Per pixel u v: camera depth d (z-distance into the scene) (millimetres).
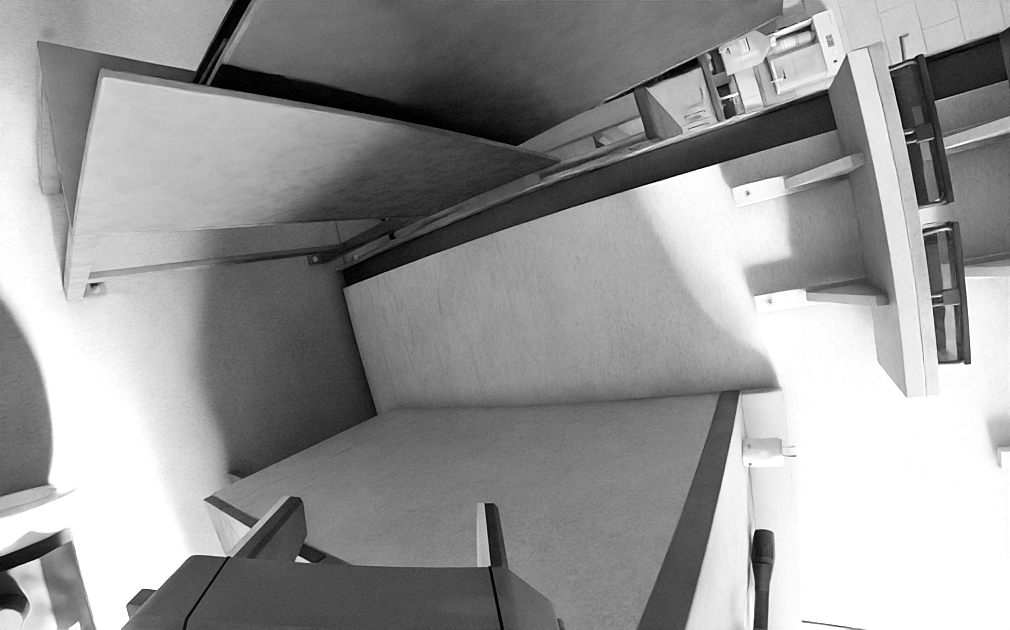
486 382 846
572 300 704
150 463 652
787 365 532
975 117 363
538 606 101
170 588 84
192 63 794
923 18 2048
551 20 316
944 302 348
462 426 753
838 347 491
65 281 526
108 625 550
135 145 249
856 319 473
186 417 717
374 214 679
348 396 1038
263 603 85
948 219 397
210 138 277
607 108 788
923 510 459
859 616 524
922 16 2048
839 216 462
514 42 335
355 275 1049
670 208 583
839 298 427
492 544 134
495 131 528
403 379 992
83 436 577
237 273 844
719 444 434
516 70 385
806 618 570
